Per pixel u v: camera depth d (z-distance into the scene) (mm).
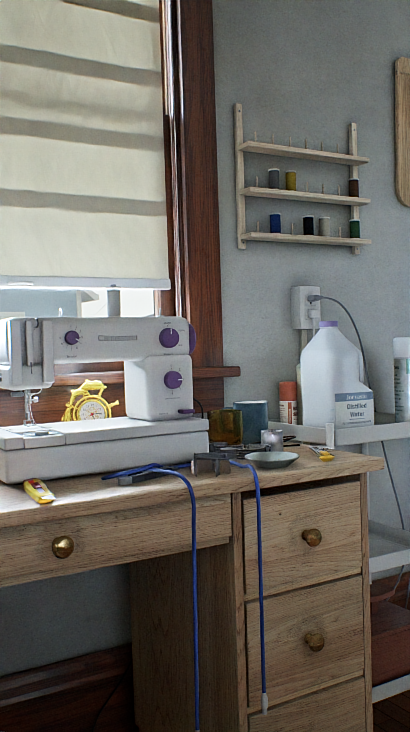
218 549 1294
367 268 2085
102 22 1680
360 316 2074
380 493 2121
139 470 1206
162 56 1817
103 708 1663
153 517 1168
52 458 1235
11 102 1573
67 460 1249
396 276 2144
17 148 1580
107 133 1686
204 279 1787
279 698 1306
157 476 1241
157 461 1337
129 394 1439
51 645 1619
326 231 1937
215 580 1308
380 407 2117
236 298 1858
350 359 1646
